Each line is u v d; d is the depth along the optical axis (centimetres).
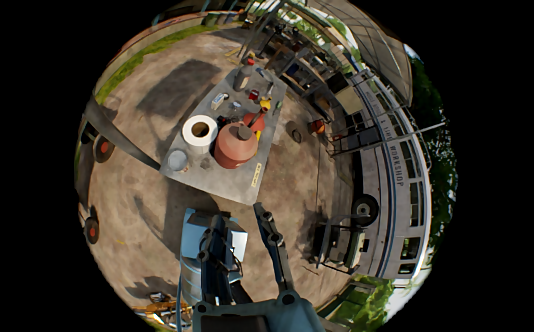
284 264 6.8
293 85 242.1
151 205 76.5
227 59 150.1
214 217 13.6
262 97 74.6
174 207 90.1
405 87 75.3
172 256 75.3
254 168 62.5
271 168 159.0
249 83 71.6
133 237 54.3
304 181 190.5
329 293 202.2
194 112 48.9
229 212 119.7
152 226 72.2
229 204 121.5
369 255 177.2
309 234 178.3
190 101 111.6
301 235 168.6
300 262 159.1
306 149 209.2
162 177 87.9
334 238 172.2
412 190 211.5
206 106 52.8
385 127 241.1
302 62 158.5
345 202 275.6
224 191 52.1
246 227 126.2
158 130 88.6
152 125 84.2
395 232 142.5
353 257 109.2
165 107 93.3
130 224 56.2
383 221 187.7
